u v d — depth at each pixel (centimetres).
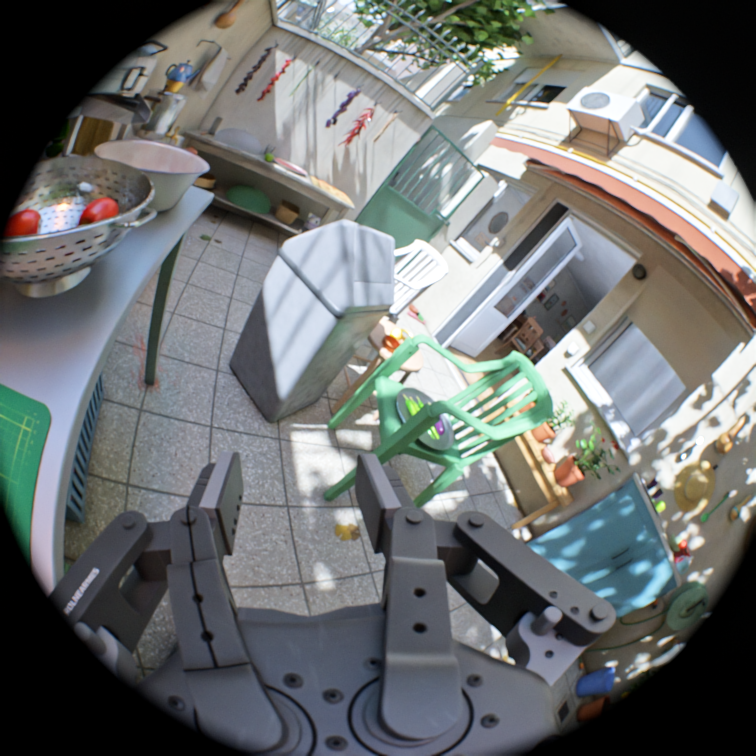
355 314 93.7
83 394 16.0
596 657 91.6
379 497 8.8
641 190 107.3
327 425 139.4
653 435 132.5
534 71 258.6
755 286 46.3
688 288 120.3
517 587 5.4
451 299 315.5
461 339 343.1
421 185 377.0
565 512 168.8
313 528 97.4
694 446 101.9
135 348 92.2
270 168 179.3
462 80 187.6
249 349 112.6
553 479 158.5
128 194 24.2
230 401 112.2
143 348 95.2
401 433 88.2
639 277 154.1
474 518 7.7
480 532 7.2
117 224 16.5
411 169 414.4
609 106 136.6
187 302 129.2
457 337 336.5
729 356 89.1
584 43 133.4
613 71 136.4
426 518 7.8
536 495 191.6
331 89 172.2
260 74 139.7
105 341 20.4
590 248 337.6
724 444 78.4
